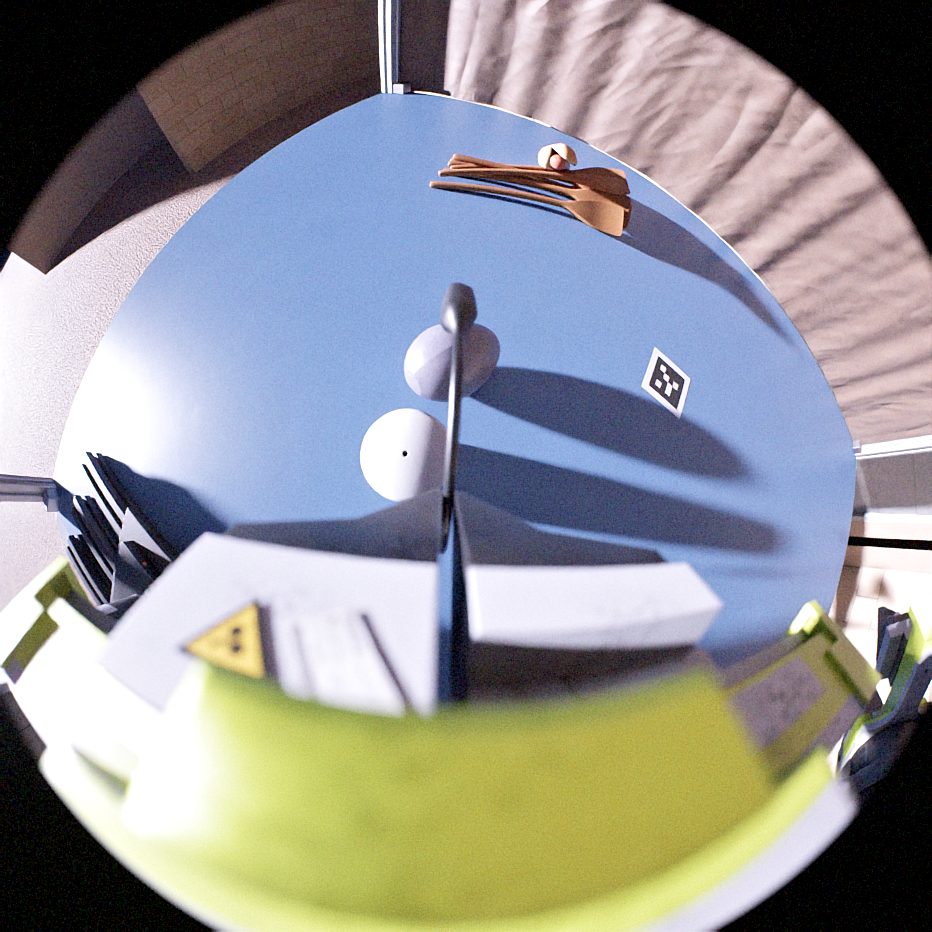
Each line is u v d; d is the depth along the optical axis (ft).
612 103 0.640
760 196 0.611
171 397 0.711
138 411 0.687
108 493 0.569
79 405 0.622
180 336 0.720
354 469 0.776
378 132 0.851
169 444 0.705
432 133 0.879
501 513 0.240
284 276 0.775
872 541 2.096
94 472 0.558
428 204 0.844
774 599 0.943
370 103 0.866
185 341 0.723
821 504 1.041
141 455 0.685
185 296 0.724
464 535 0.176
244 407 0.746
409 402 0.801
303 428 0.765
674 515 0.875
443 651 0.775
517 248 0.867
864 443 1.089
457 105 0.921
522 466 0.824
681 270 0.962
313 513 0.758
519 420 0.830
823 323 0.892
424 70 0.715
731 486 0.917
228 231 0.752
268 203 0.776
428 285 0.825
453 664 0.172
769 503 0.951
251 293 0.760
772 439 0.974
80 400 0.624
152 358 0.700
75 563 0.511
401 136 0.861
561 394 0.849
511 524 0.209
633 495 0.859
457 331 0.286
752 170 0.513
